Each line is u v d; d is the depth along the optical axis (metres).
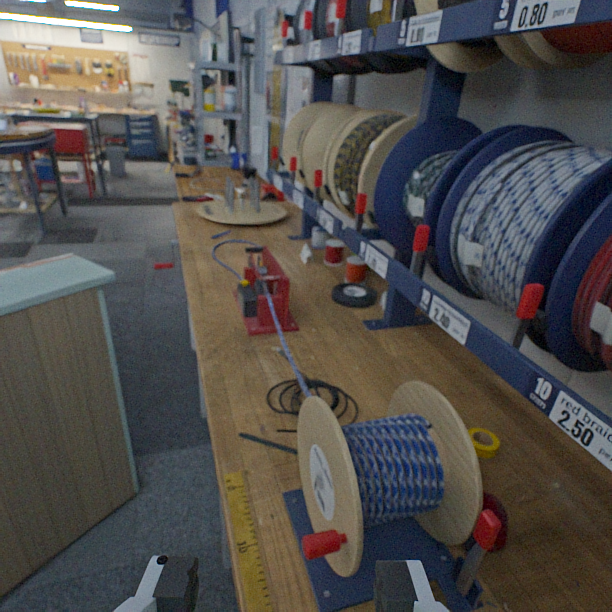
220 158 3.796
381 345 1.063
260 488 0.659
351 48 0.894
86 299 1.206
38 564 1.367
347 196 1.150
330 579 0.536
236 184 2.969
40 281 1.165
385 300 1.234
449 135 0.898
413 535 0.598
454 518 0.513
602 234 0.485
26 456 1.210
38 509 1.300
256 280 1.151
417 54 0.841
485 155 0.669
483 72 1.025
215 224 1.902
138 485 1.714
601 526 0.637
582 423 0.433
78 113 6.935
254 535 0.587
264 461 0.707
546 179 0.570
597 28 0.522
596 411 0.423
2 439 1.136
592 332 0.507
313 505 0.568
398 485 0.494
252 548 0.570
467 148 0.703
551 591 0.546
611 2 0.388
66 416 1.276
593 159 0.548
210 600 1.348
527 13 0.474
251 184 2.010
